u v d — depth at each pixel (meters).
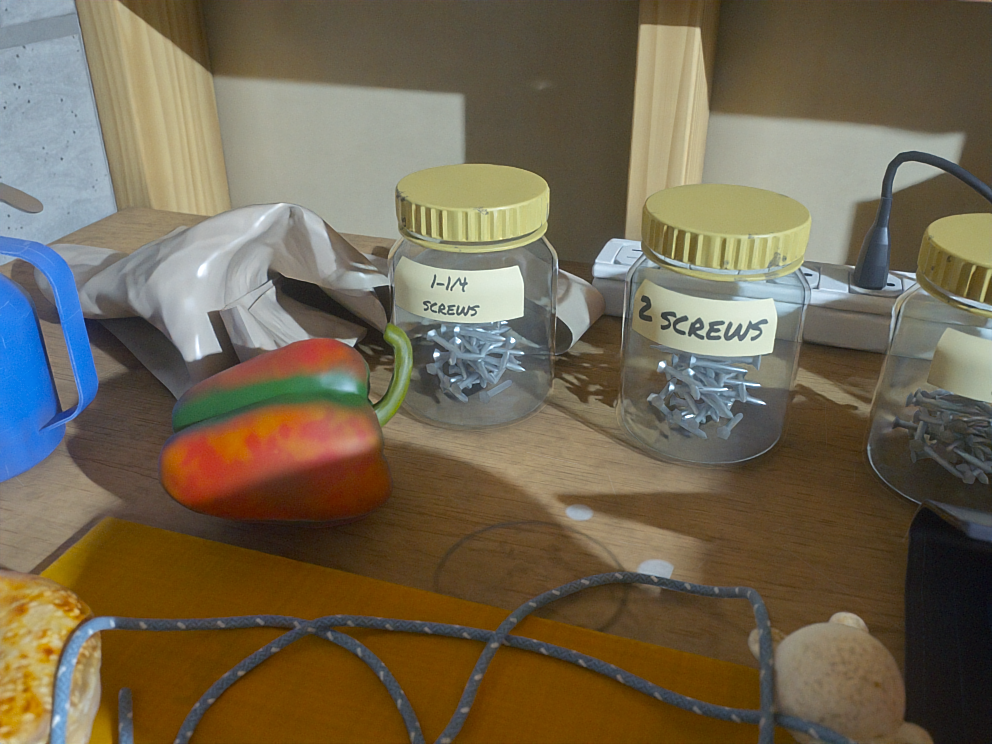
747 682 0.304
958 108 0.628
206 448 0.339
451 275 0.410
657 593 0.349
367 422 0.347
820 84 0.649
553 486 0.410
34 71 0.662
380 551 0.371
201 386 0.360
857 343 0.522
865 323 0.515
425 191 0.419
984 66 0.612
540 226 0.422
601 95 0.701
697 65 0.575
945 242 0.363
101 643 0.319
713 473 0.419
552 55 0.699
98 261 0.552
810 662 0.264
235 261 0.472
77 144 0.712
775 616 0.339
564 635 0.323
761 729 0.262
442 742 0.274
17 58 0.647
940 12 0.606
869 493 0.406
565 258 0.772
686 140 0.591
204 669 0.308
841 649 0.264
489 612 0.332
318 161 0.805
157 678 0.305
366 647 0.317
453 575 0.358
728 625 0.335
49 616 0.283
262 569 0.352
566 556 0.368
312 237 0.472
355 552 0.370
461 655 0.314
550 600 0.339
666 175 0.605
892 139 0.650
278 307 0.520
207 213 0.822
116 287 0.467
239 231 0.456
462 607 0.335
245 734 0.285
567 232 0.761
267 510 0.345
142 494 0.404
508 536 0.379
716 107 0.678
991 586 0.347
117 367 0.506
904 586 0.353
